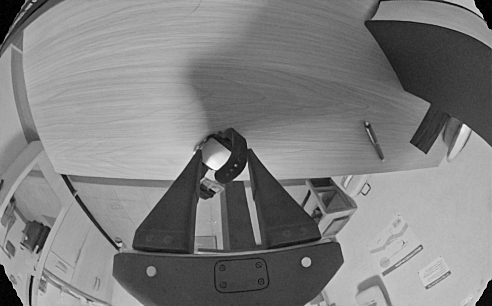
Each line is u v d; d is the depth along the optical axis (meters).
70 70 0.118
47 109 0.129
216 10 0.127
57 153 0.168
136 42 0.128
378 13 0.127
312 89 0.190
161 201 0.115
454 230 0.419
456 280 0.281
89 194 1.193
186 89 0.168
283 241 0.099
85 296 0.814
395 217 0.846
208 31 0.138
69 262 0.799
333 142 0.244
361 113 0.221
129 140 0.188
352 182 1.075
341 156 0.265
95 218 1.399
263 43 0.153
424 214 0.638
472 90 0.063
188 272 0.073
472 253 0.250
